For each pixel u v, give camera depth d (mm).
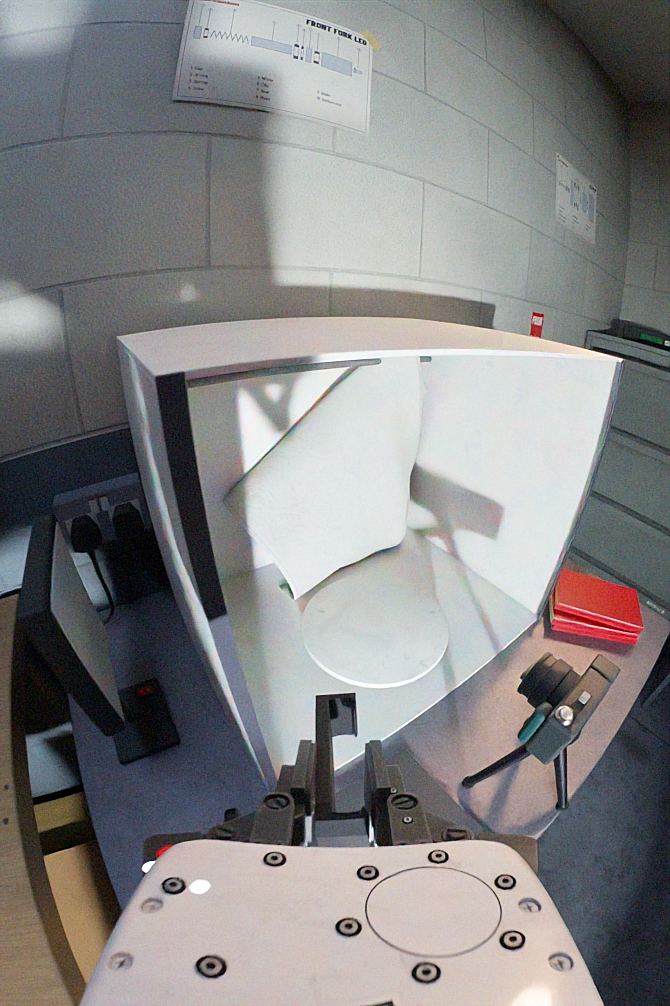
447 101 517
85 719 416
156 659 531
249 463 629
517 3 380
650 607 1261
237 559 700
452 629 608
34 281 348
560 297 1038
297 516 591
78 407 466
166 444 139
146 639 563
